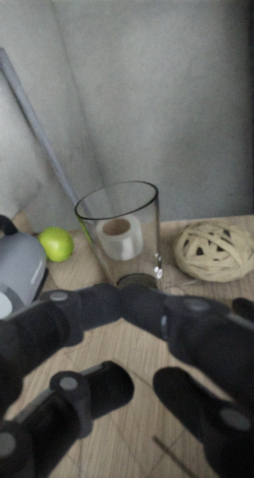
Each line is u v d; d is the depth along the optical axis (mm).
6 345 62
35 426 77
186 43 745
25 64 674
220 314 63
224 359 53
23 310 82
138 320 83
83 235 491
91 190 995
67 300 86
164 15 736
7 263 334
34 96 697
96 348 272
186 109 832
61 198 775
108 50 853
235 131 799
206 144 857
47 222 692
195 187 950
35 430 76
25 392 263
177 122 865
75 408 85
